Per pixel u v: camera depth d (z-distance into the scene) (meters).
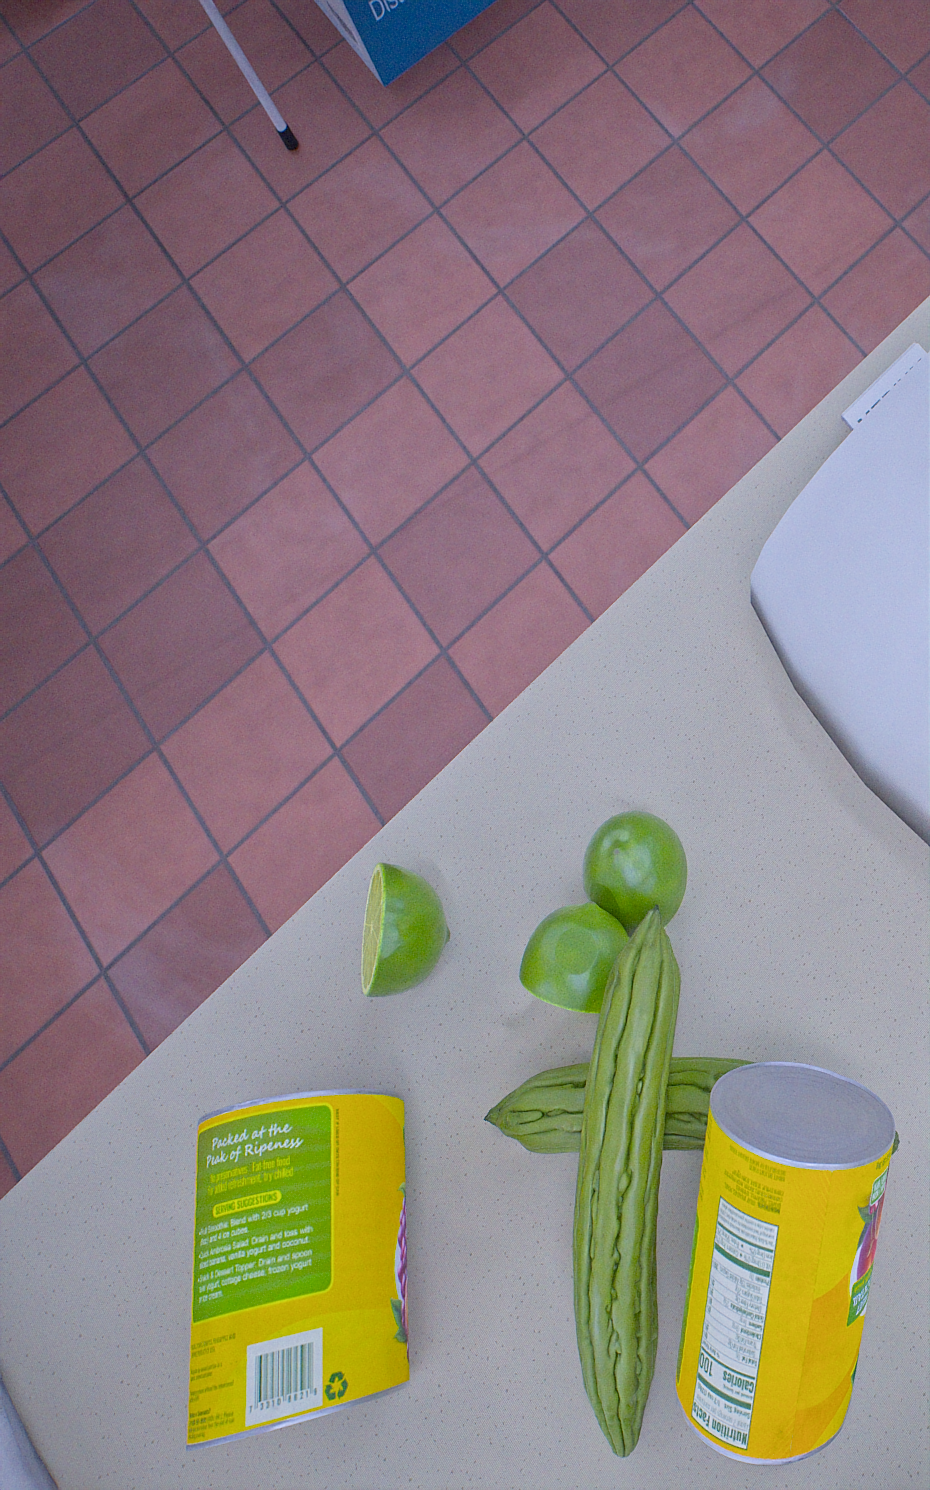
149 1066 0.428
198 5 1.747
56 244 1.611
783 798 0.461
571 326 1.577
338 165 1.657
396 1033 0.432
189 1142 0.420
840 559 0.430
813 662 0.442
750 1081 0.360
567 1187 0.416
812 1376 0.331
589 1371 0.366
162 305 1.582
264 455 1.512
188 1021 0.433
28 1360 0.398
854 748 0.447
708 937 0.444
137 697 1.409
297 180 1.648
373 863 0.451
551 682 0.475
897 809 0.454
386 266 1.604
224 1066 0.428
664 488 1.502
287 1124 0.352
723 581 0.490
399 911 0.400
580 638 0.481
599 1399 0.370
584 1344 0.364
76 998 1.300
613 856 0.418
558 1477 0.388
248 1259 0.337
